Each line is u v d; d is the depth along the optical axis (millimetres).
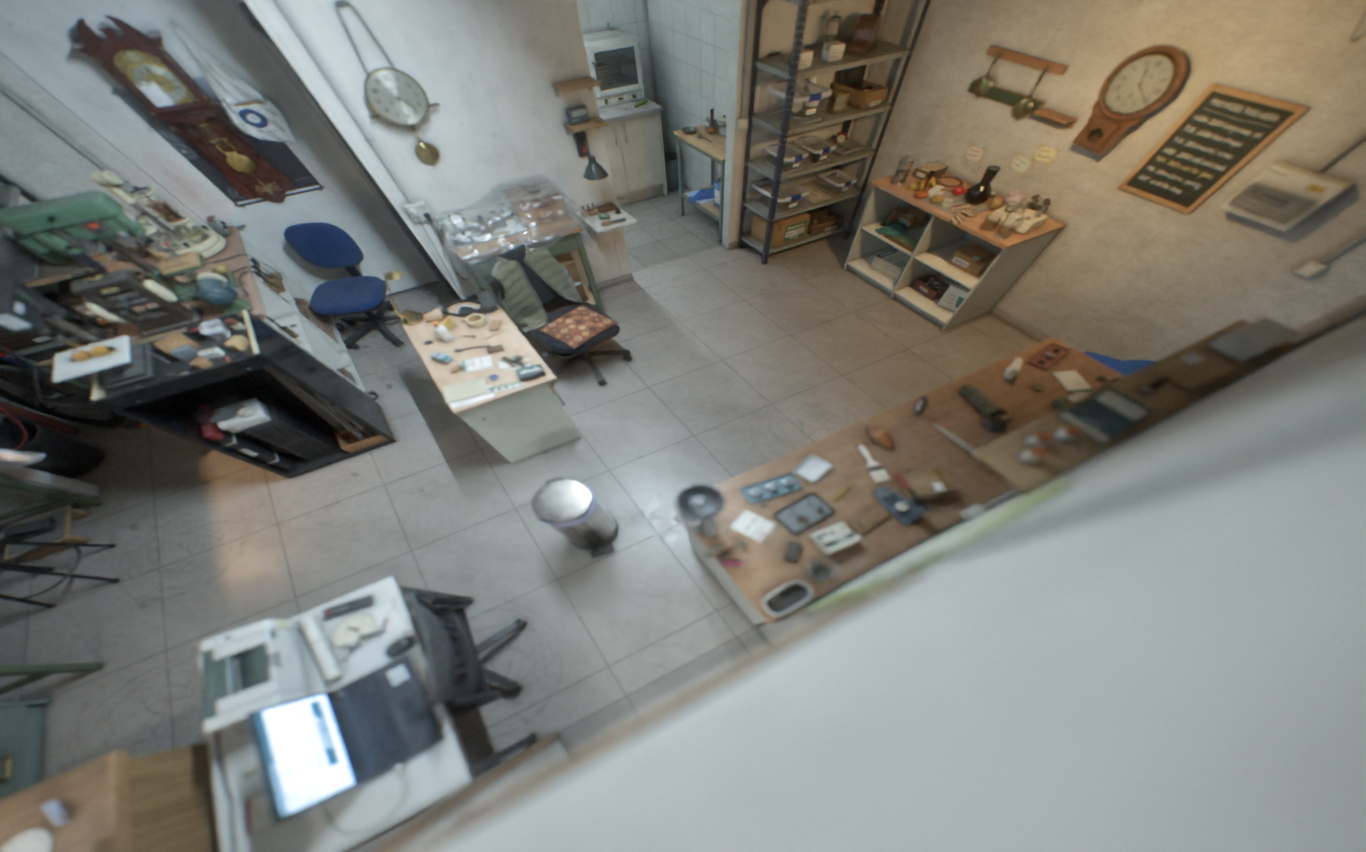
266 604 2417
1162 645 131
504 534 2619
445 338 2468
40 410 3025
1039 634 189
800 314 3648
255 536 2641
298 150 2815
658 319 3646
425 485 2814
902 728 168
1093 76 2364
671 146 4616
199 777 1504
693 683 2166
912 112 3196
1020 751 116
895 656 277
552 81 2472
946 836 100
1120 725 106
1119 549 253
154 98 2302
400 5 1986
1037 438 1330
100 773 1310
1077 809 88
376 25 2005
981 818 100
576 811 311
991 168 2814
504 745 2040
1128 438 1381
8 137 2278
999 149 2900
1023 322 3441
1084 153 2575
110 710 2149
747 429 3010
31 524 2531
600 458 2903
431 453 2949
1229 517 210
